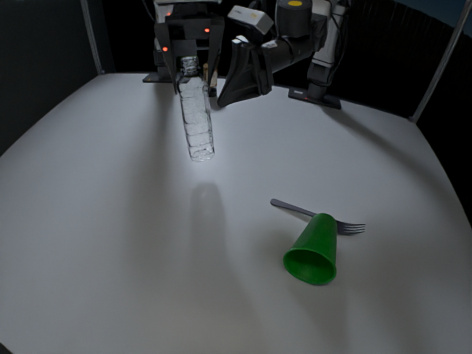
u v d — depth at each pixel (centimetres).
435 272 32.7
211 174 47.3
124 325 25.7
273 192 45.0
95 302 27.2
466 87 406.6
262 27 27.3
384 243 37.6
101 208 39.2
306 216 41.4
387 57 434.3
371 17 378.4
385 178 50.1
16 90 102.7
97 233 35.4
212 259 34.6
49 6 103.2
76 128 57.0
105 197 41.0
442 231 39.4
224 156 51.4
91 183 43.2
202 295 30.4
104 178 44.5
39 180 42.2
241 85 37.4
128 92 72.7
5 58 86.1
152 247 35.0
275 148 54.6
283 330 27.4
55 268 29.4
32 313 23.1
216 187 45.0
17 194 38.5
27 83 110.4
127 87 75.7
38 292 25.8
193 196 43.1
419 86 431.1
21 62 99.6
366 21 388.9
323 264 33.2
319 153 54.5
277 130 59.9
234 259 34.9
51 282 27.6
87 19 65.7
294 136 58.6
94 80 82.1
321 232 31.7
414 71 435.5
